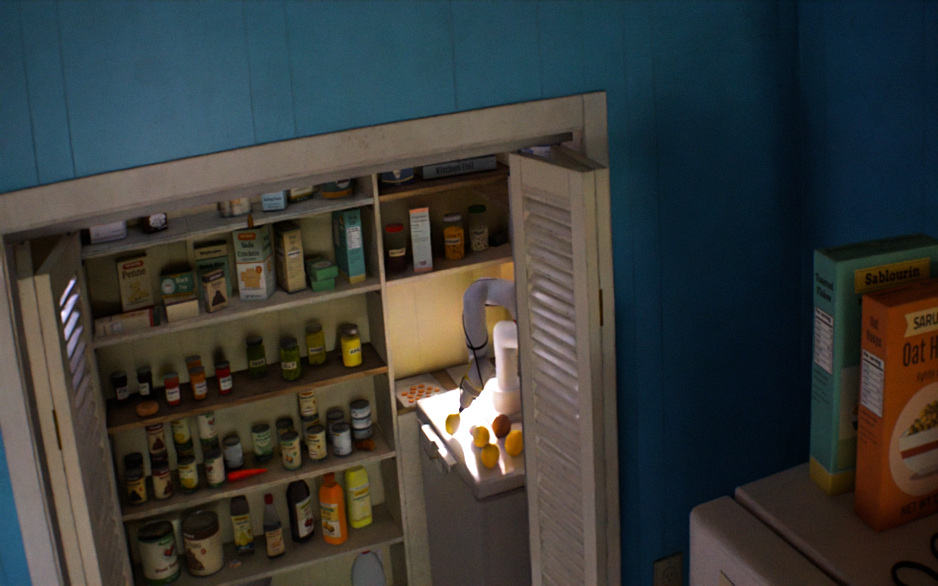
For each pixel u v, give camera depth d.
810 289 2.309
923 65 1.840
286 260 3.813
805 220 2.294
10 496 1.797
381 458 4.002
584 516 2.031
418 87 1.935
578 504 2.053
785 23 2.197
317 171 1.895
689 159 2.171
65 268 1.684
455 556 3.701
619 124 2.097
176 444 3.895
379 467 4.347
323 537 4.139
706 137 2.176
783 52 2.209
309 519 4.116
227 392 3.810
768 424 2.381
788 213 2.291
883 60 1.952
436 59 1.937
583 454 1.998
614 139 2.099
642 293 2.189
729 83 2.173
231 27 1.793
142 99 1.761
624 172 2.121
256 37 1.812
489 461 3.343
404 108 1.933
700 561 1.358
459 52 1.950
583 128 2.062
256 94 1.831
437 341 4.334
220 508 4.133
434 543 3.993
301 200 3.871
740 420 2.348
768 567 1.225
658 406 2.257
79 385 1.711
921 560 1.171
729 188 2.220
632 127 2.109
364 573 4.180
